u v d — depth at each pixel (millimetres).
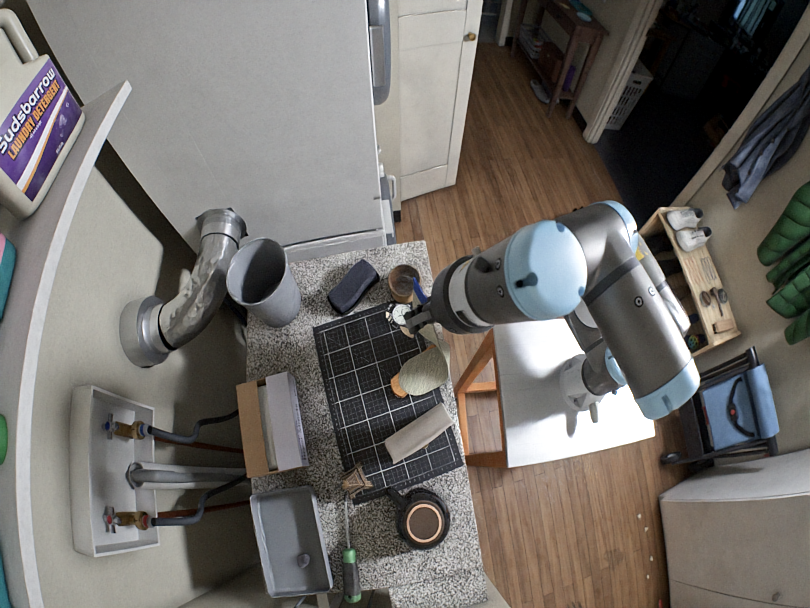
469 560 569
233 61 416
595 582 1254
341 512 596
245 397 621
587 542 1336
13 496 109
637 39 1496
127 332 564
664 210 1412
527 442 702
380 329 735
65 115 221
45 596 182
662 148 2424
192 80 414
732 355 1254
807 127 599
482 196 2050
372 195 783
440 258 1873
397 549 574
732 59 2177
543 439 705
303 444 630
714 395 1180
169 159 528
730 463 1229
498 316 264
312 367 701
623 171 2241
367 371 700
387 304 757
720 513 903
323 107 546
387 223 1024
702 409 1427
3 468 114
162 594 477
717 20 2186
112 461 463
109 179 532
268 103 506
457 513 604
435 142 1698
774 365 971
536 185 2111
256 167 624
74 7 200
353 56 472
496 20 3078
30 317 166
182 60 377
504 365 766
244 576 818
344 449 640
